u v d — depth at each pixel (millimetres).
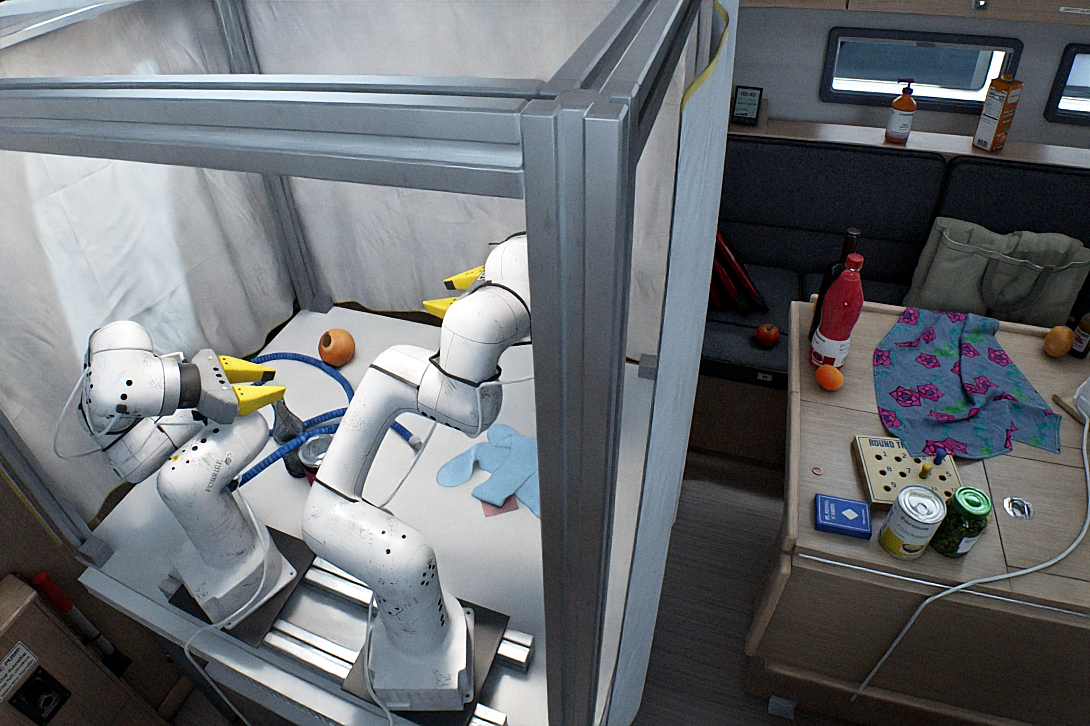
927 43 1951
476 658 807
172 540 1057
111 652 1236
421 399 741
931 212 1841
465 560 982
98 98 337
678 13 367
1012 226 1743
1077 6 1436
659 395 335
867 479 1068
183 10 1146
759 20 2173
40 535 1124
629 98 246
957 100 2029
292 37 1233
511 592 928
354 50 1208
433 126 260
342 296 1602
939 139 1895
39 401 997
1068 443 1077
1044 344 1270
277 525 1069
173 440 955
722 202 2106
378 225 1428
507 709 786
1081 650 848
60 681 1089
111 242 1084
